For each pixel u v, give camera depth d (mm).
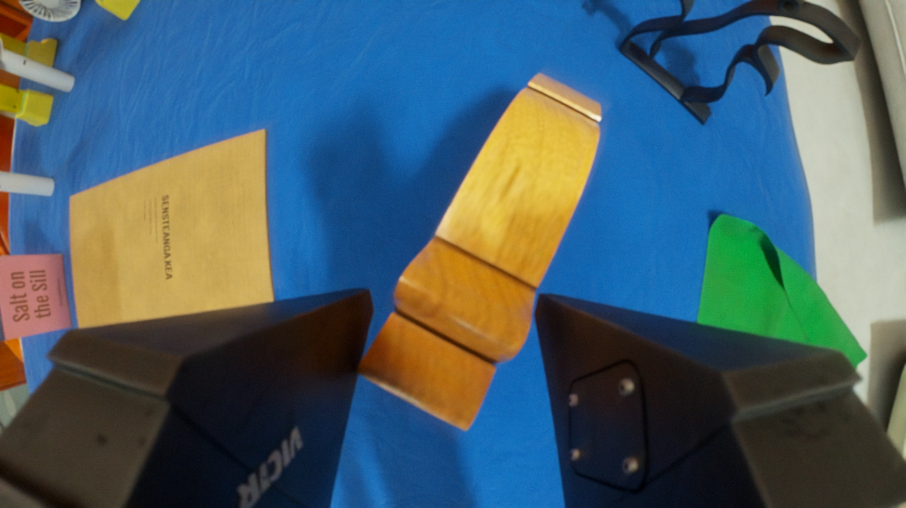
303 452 59
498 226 115
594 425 62
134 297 332
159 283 325
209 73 318
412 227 297
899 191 238
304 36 305
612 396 56
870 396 247
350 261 303
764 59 160
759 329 256
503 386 292
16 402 1237
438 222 295
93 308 344
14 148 380
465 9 288
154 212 325
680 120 270
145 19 333
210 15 319
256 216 308
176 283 322
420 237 296
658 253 276
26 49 315
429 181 295
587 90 279
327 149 304
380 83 297
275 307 68
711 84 264
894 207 241
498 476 294
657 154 274
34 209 370
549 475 289
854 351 246
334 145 303
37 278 311
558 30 280
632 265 278
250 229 309
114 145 339
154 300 327
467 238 114
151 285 327
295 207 308
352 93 300
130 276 332
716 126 265
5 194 500
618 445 50
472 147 290
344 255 304
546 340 105
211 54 318
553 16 280
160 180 323
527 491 291
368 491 308
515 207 116
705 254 270
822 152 254
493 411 293
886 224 243
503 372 292
